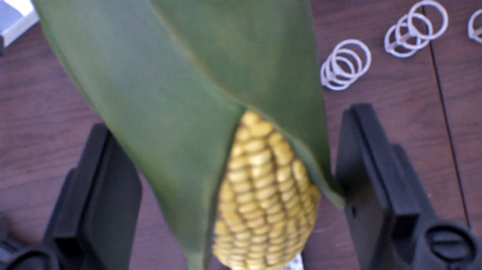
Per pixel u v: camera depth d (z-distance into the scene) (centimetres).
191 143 8.2
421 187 9.7
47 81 48.4
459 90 43.5
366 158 9.6
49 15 7.8
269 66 7.5
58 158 48.5
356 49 44.5
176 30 6.6
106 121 9.2
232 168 8.7
